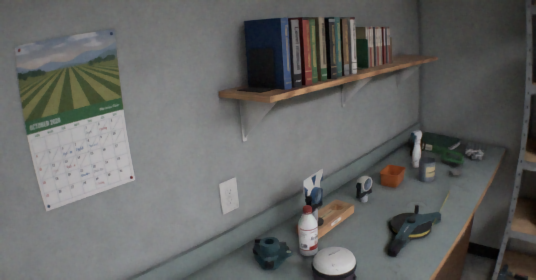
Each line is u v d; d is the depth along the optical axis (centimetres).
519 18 192.0
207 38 117.5
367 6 188.3
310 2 153.0
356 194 166.8
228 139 130.6
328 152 177.9
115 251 101.6
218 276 121.4
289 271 122.8
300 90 117.8
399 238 130.2
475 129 233.5
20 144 76.9
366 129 202.9
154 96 106.4
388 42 176.7
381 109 213.6
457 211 149.8
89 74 89.4
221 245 131.8
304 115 160.2
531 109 200.6
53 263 85.8
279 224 155.2
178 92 112.5
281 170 154.1
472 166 195.9
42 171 82.1
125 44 96.5
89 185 93.3
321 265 109.9
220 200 131.3
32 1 73.3
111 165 98.1
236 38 126.5
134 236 106.4
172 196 115.8
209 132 123.9
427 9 236.8
